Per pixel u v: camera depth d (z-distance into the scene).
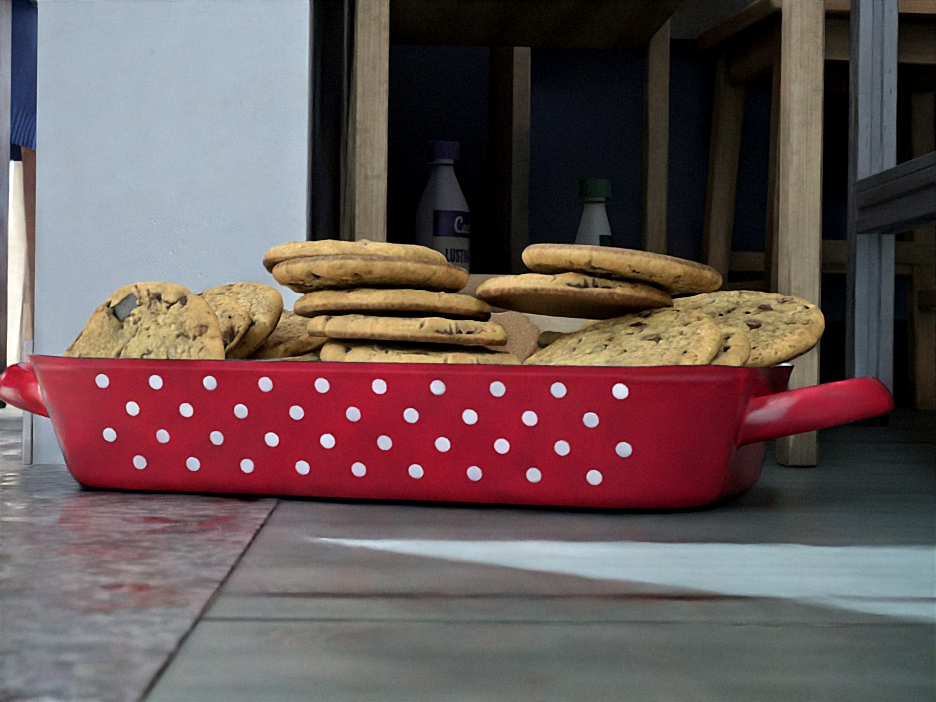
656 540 0.699
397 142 2.432
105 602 0.503
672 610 0.511
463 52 2.435
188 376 0.843
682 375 0.785
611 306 0.870
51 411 0.882
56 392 0.870
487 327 0.847
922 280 2.335
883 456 1.292
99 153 1.076
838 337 2.458
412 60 2.432
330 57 1.497
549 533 0.720
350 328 0.836
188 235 1.079
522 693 0.385
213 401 0.843
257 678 0.398
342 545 0.667
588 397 0.792
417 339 0.831
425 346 0.862
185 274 1.079
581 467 0.802
